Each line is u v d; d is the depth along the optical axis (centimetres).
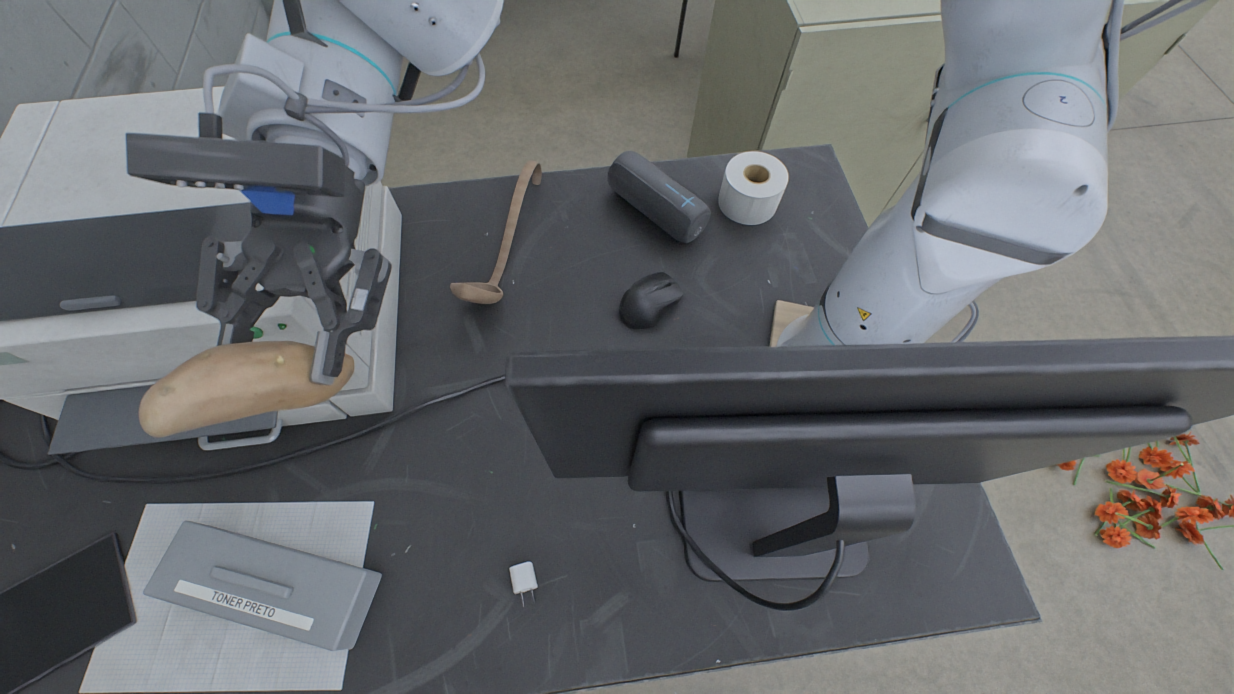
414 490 69.3
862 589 63.9
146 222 56.3
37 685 59.8
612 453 47.0
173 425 31.4
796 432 35.1
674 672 60.2
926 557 65.4
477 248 86.4
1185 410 35.8
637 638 61.7
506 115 222.1
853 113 122.8
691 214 80.5
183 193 57.5
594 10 253.4
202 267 39.5
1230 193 202.0
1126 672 133.3
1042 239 39.1
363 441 72.2
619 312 81.0
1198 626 137.8
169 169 32.5
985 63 40.3
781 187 83.5
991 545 66.0
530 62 236.9
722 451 36.8
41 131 61.8
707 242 86.8
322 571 60.3
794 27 105.4
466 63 41.7
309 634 57.5
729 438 35.1
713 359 30.0
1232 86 228.4
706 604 63.2
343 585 59.6
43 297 59.3
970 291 48.2
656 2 256.0
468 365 77.2
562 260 85.3
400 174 207.8
